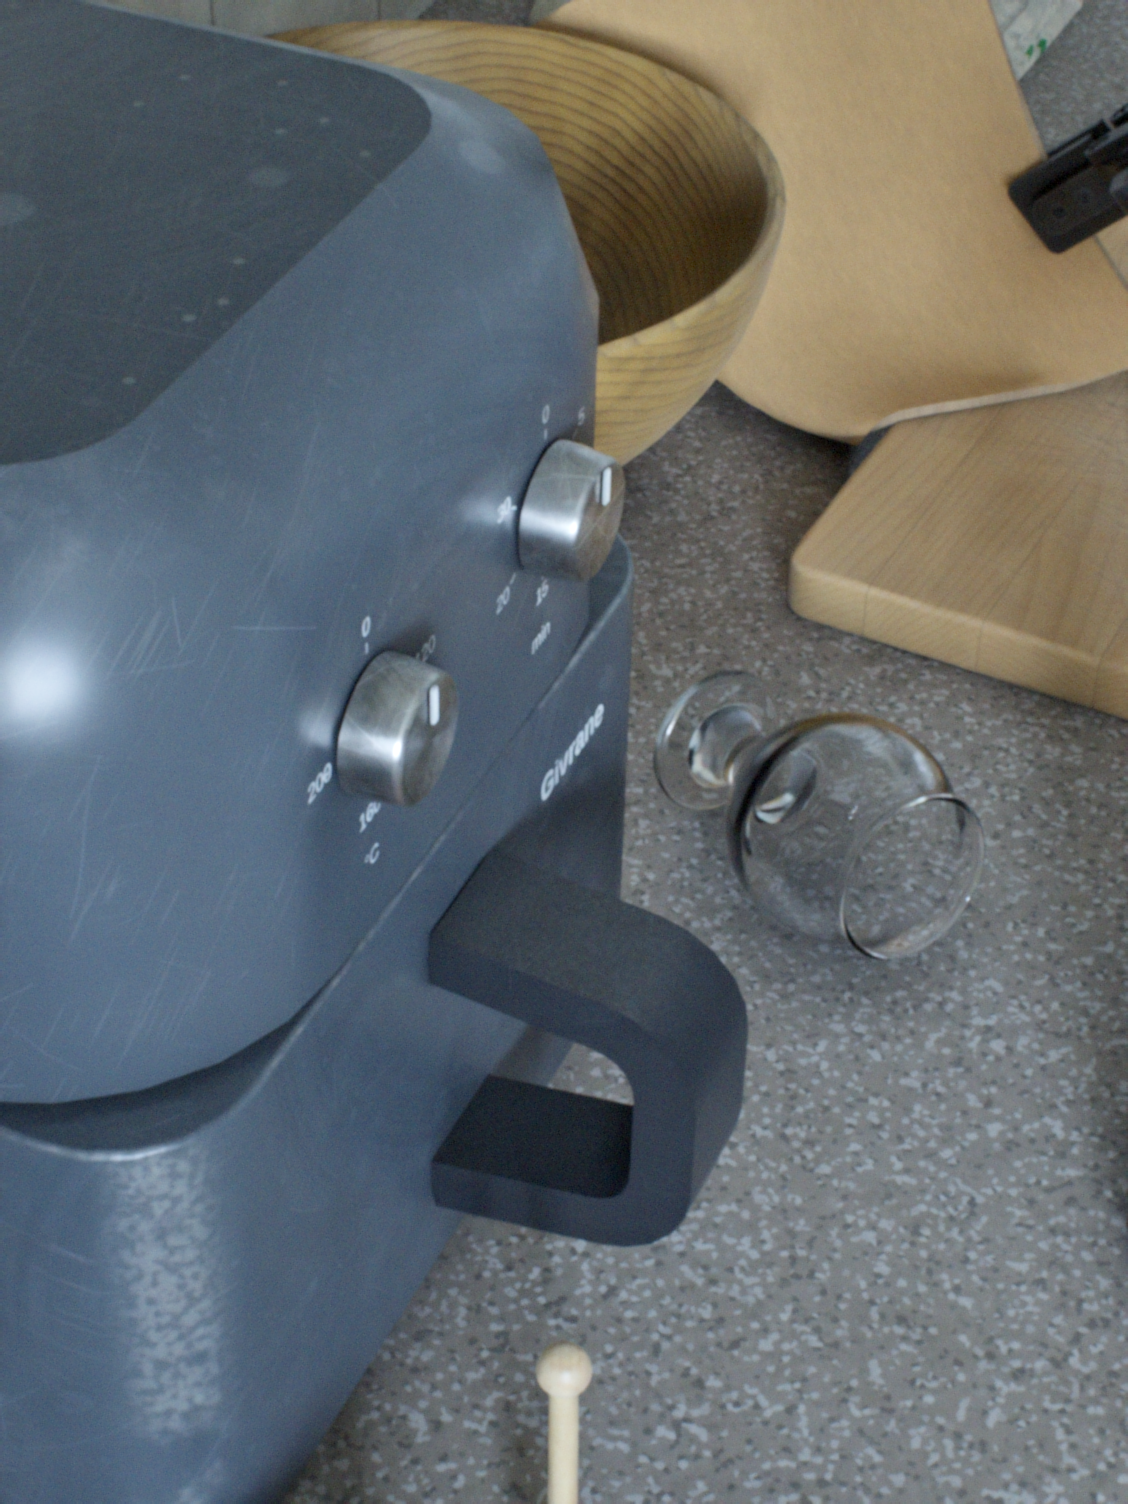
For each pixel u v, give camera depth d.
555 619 0.734
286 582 0.599
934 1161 0.858
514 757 0.735
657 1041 0.701
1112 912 0.942
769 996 0.909
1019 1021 0.903
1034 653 1.017
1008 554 1.053
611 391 0.986
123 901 0.600
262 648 0.594
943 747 1.003
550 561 0.692
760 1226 0.837
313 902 0.642
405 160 0.675
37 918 0.598
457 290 0.657
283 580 0.598
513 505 0.685
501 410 0.671
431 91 0.708
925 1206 0.844
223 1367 0.677
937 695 1.025
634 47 1.160
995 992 0.912
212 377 0.607
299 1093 0.663
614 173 1.151
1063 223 1.097
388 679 0.625
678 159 1.129
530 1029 0.809
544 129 1.162
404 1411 0.785
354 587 0.620
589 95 1.149
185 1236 0.644
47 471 0.578
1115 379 1.143
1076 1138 0.866
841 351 1.139
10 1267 0.656
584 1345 0.803
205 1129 0.630
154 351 0.610
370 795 0.631
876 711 1.018
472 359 0.659
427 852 0.700
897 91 1.126
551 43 1.147
